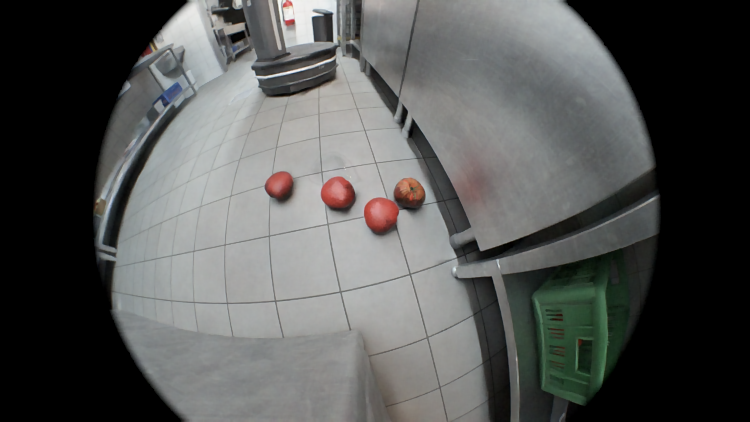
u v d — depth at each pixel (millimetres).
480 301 397
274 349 208
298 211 466
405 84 435
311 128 623
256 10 236
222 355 139
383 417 148
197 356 102
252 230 425
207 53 795
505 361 302
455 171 342
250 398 64
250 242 409
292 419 52
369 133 630
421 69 326
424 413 236
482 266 296
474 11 105
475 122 239
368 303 382
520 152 170
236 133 604
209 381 61
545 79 86
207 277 335
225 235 404
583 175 84
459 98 253
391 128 657
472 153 273
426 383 288
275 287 369
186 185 457
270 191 421
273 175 438
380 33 447
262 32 360
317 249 427
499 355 315
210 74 1118
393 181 538
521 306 214
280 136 596
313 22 841
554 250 134
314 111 681
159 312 204
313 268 405
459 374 297
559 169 116
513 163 188
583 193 88
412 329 360
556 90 80
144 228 314
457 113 276
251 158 538
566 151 99
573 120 76
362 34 668
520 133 159
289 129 617
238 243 401
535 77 97
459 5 116
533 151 148
